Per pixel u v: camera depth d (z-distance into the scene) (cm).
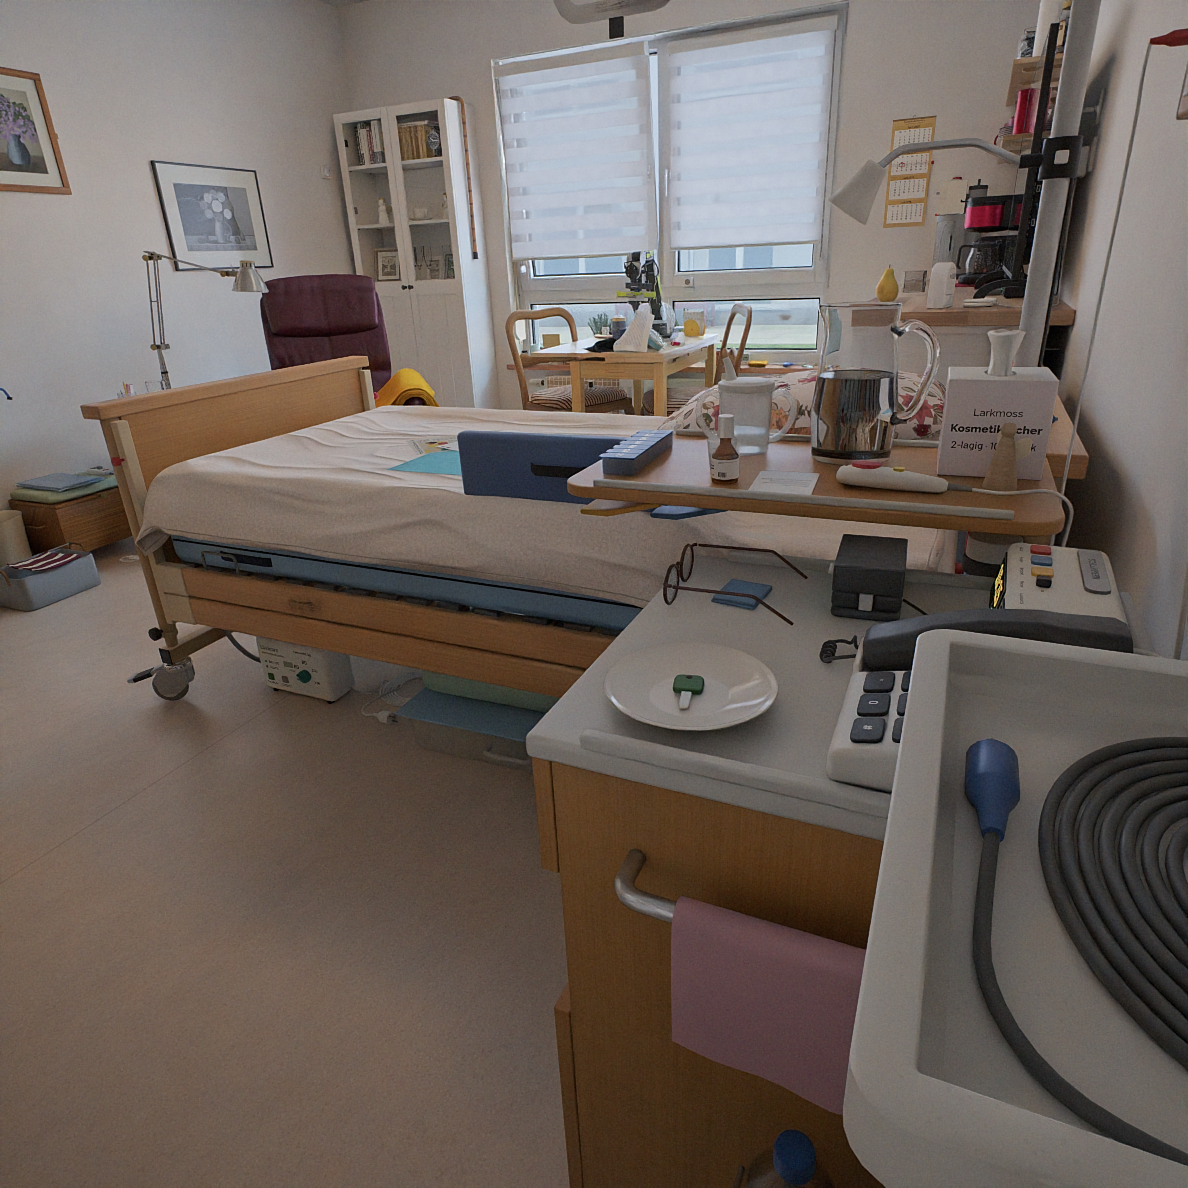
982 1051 16.6
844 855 55.5
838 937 58.5
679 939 57.2
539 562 153.3
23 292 336.8
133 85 368.3
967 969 18.5
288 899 155.8
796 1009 54.9
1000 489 89.8
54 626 285.1
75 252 354.1
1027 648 29.1
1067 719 27.9
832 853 55.9
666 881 63.7
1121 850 21.4
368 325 409.8
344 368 269.2
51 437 354.8
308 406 257.2
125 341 380.4
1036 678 29.1
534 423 243.5
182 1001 134.9
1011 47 350.6
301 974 139.0
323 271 489.9
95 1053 126.5
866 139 386.2
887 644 63.7
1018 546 78.7
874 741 53.8
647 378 371.0
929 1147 13.4
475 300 486.2
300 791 188.1
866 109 381.6
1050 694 29.0
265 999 134.5
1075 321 192.6
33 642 273.1
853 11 369.4
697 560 97.7
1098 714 28.1
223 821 179.0
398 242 479.4
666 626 80.6
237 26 413.9
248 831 175.4
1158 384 102.9
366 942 145.0
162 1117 116.4
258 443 223.0
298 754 202.6
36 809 186.0
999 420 92.8
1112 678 28.0
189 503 192.0
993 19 349.6
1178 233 103.4
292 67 449.1
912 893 18.4
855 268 409.4
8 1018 133.2
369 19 467.5
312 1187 106.6
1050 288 113.4
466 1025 128.3
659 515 112.5
